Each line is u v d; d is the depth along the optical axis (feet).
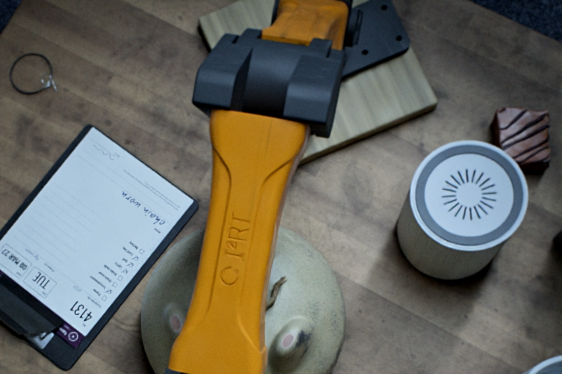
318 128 2.017
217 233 2.015
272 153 1.965
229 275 2.017
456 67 3.330
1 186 3.437
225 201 2.002
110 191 3.375
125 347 3.285
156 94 3.433
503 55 3.319
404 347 3.182
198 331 2.046
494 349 3.149
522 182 2.852
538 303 3.160
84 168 3.400
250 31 2.249
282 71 2.121
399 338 3.189
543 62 3.299
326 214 3.289
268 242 2.008
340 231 3.274
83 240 3.355
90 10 3.518
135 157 3.390
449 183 2.883
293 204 3.308
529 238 3.200
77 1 3.530
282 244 2.958
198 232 3.060
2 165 3.450
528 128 3.172
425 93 3.267
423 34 3.364
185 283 2.919
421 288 3.210
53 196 3.394
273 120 1.955
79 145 3.417
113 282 3.316
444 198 2.869
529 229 3.205
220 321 2.035
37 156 3.442
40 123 3.462
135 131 3.418
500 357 3.143
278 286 2.840
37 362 3.310
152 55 3.461
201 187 3.355
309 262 2.964
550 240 3.191
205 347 2.049
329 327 2.946
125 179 3.376
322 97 1.924
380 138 3.315
